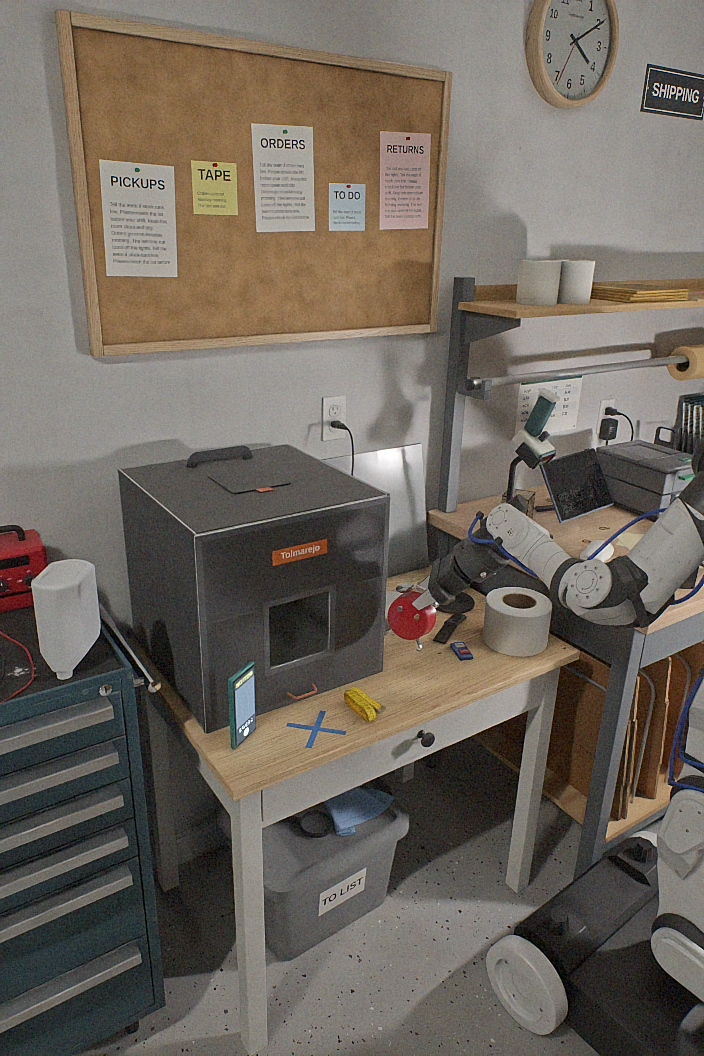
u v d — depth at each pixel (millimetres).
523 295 1942
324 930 1899
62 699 1251
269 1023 1719
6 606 1487
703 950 1537
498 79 1887
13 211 1400
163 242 1553
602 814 1914
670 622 1686
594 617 1220
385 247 1849
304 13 1574
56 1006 1456
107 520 1697
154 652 1671
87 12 1363
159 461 1720
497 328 1913
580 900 1820
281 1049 1666
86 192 1437
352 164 1729
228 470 1651
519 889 2069
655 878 1880
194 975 1824
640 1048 1533
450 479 2162
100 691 1282
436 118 1810
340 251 1784
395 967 1856
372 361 1954
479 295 2001
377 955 1885
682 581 1146
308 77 1608
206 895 2039
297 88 1603
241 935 1530
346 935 1935
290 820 1910
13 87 1338
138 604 1706
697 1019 1576
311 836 1867
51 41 1347
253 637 1458
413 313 1959
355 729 1498
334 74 1637
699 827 1457
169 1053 1653
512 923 1980
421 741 1589
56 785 1298
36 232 1432
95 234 1477
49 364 1522
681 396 2758
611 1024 1583
